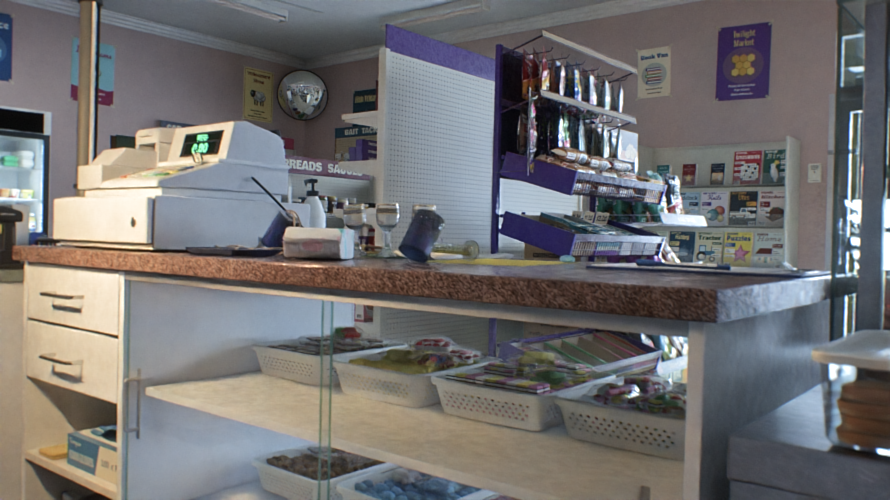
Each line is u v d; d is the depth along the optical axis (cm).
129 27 764.7
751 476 74.0
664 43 655.1
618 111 375.3
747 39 611.3
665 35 654.6
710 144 629.8
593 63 697.4
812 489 70.5
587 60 701.2
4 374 201.7
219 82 849.2
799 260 586.1
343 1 695.5
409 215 394.5
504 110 329.3
